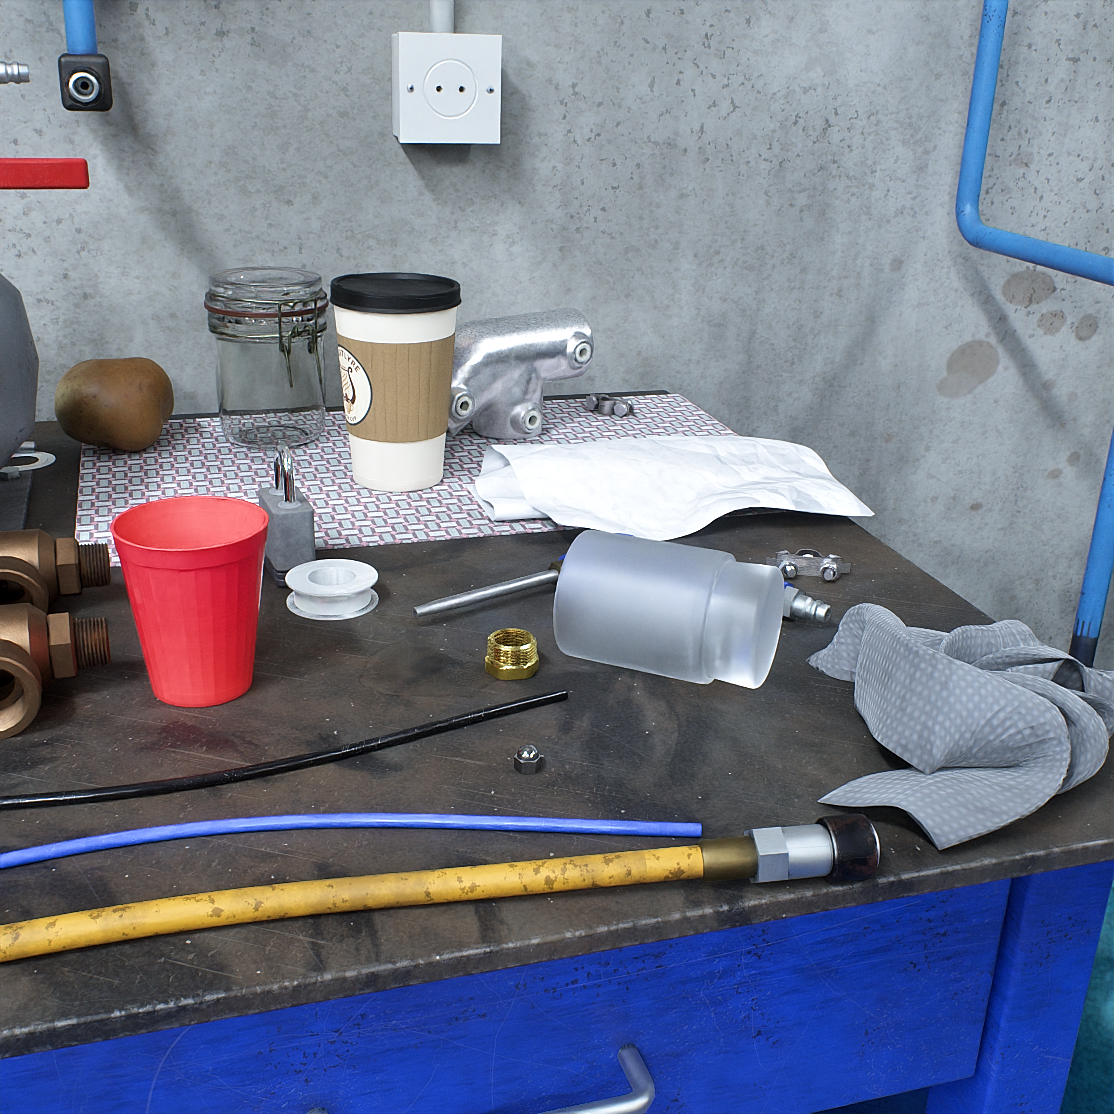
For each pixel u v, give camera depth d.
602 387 1.254
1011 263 1.339
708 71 1.173
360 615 0.767
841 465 1.367
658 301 1.239
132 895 0.519
